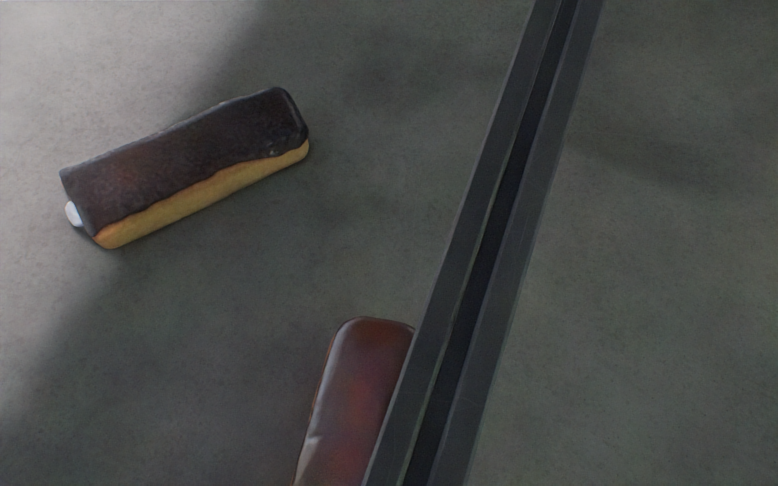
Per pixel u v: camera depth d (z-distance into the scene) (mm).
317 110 569
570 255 509
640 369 470
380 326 444
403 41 604
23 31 604
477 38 605
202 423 452
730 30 610
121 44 599
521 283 261
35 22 609
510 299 258
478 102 574
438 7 622
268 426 451
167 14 615
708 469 441
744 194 534
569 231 518
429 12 619
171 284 497
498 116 297
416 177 540
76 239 513
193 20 612
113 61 590
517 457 443
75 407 457
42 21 610
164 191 492
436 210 526
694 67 591
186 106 570
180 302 490
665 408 458
